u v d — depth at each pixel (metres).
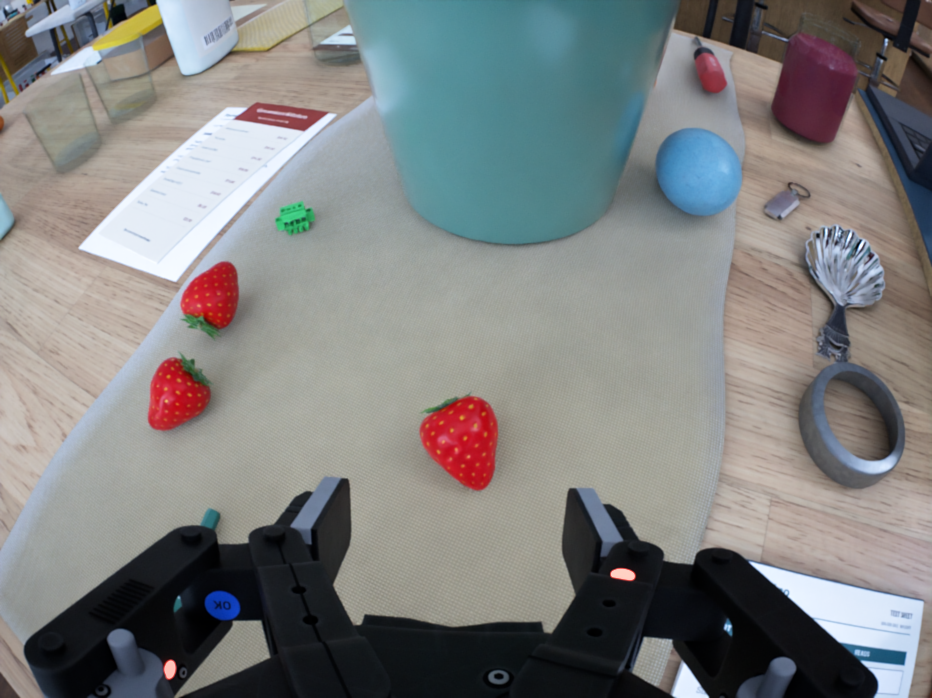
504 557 0.217
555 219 0.305
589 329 0.286
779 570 0.200
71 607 0.066
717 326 0.285
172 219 0.365
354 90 0.470
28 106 0.636
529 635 0.081
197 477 0.240
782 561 0.207
